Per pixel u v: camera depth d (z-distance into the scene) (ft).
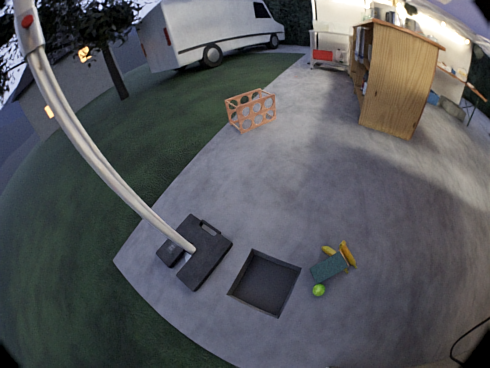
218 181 3.434
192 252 2.349
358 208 2.460
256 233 2.564
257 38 13.646
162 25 7.588
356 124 4.047
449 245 1.259
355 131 3.840
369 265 1.793
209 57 11.114
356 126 3.983
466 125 3.151
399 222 2.043
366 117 3.725
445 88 4.138
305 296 1.778
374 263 1.783
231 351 1.386
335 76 7.192
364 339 1.070
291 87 6.356
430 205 1.961
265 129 4.414
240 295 2.252
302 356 1.183
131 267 2.366
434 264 1.256
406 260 1.584
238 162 3.712
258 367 1.172
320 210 2.612
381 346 0.862
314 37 7.478
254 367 1.178
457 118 3.657
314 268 1.882
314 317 1.544
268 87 6.629
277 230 2.535
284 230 2.512
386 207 2.308
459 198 1.644
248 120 4.874
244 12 10.769
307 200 2.791
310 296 1.761
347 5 5.058
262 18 12.545
